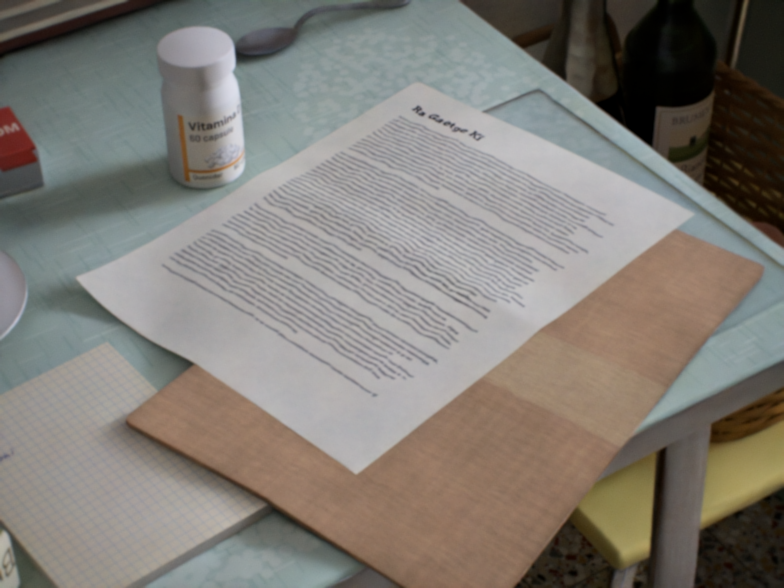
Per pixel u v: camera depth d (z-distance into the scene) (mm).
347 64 1129
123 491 834
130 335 930
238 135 1018
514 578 804
